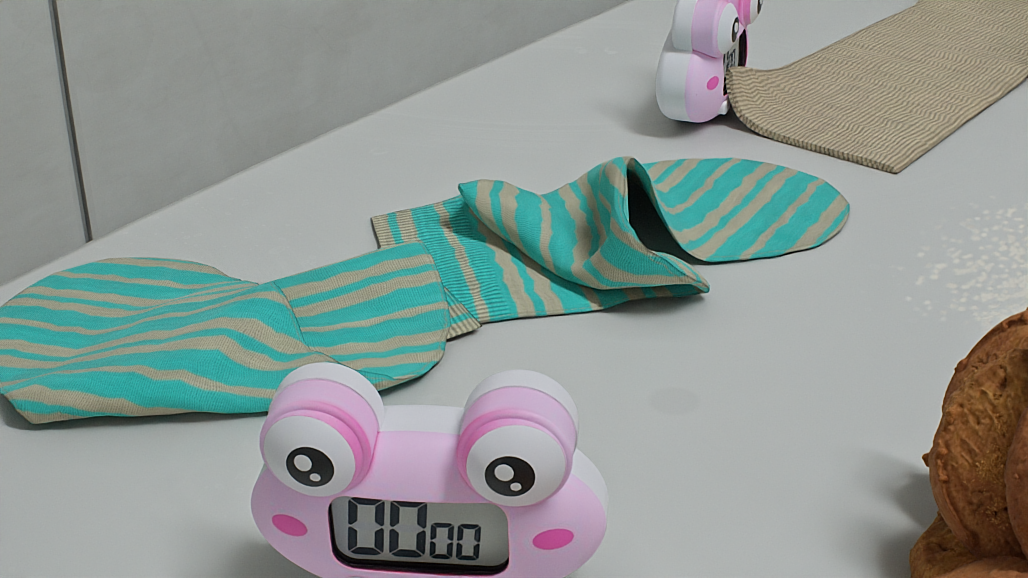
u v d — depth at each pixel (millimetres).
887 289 445
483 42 816
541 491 288
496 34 823
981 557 299
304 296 431
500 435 282
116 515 346
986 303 435
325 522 301
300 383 296
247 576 325
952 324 424
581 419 382
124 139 620
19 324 427
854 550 329
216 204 512
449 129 572
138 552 333
